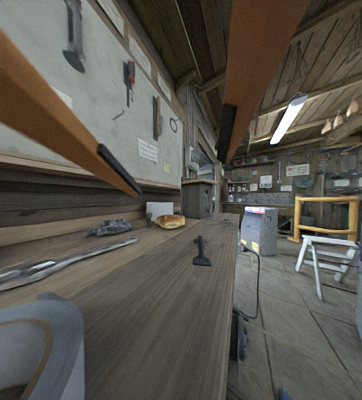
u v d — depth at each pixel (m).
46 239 0.300
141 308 0.114
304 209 2.815
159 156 0.722
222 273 0.167
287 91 1.455
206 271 0.172
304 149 2.785
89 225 0.401
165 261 0.198
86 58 0.377
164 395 0.064
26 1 0.271
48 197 0.325
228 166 3.326
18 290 0.135
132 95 0.498
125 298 0.125
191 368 0.074
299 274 1.259
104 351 0.082
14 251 0.232
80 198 0.390
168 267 0.181
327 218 2.623
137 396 0.063
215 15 0.822
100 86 0.416
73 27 0.346
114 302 0.120
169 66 0.795
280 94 1.483
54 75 0.314
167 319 0.103
